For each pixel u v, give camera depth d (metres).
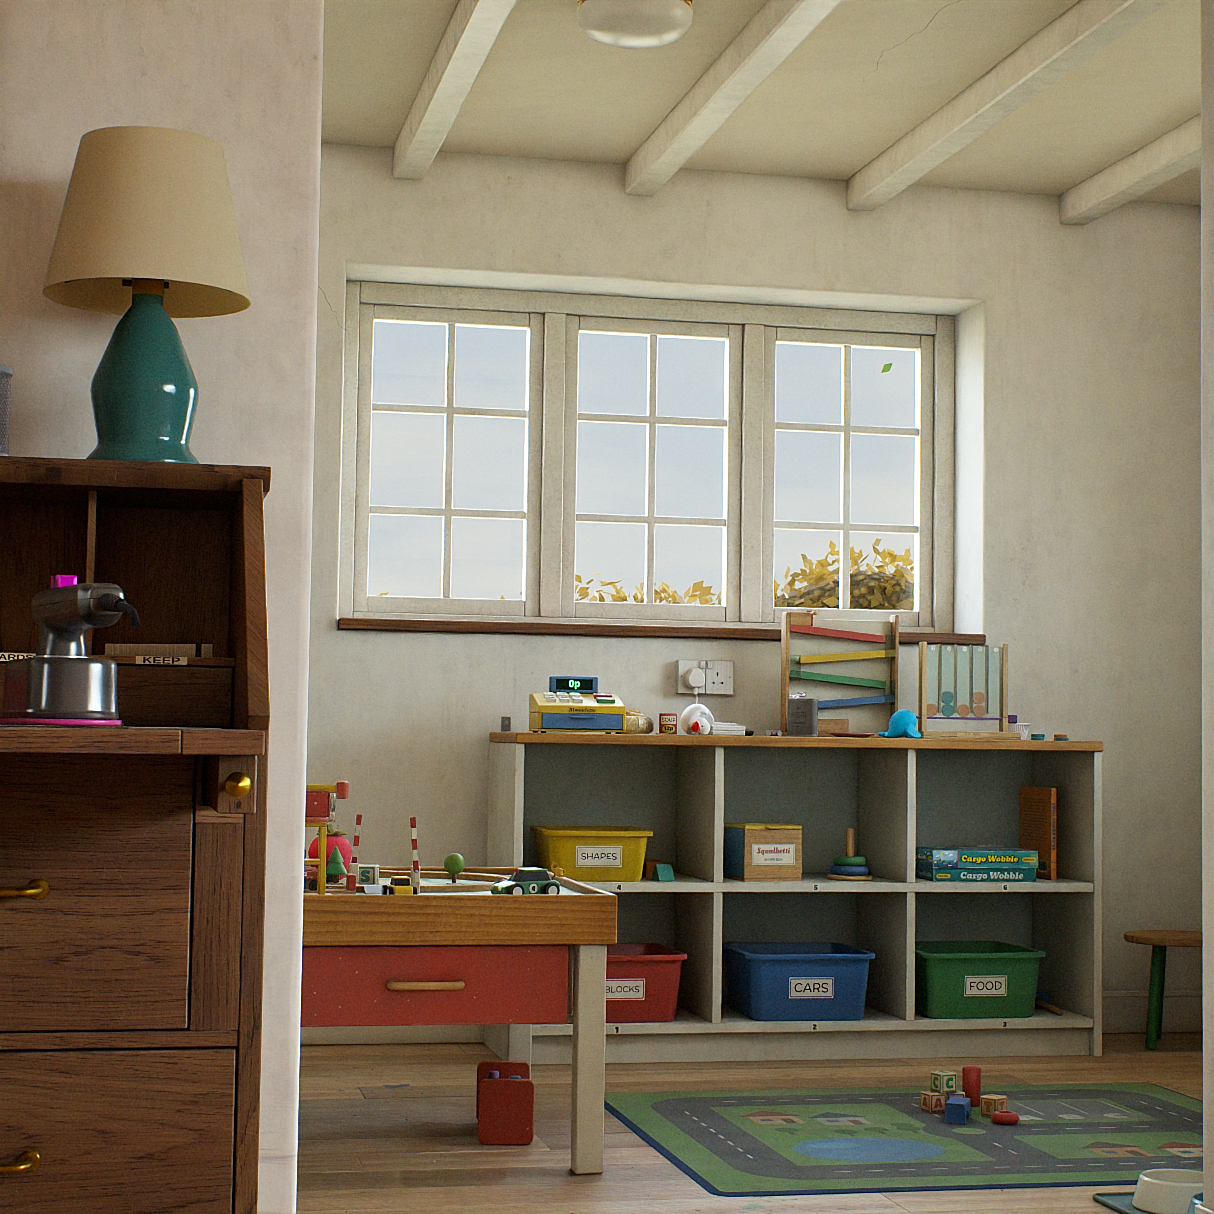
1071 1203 3.611
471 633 5.460
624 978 5.092
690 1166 3.850
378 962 3.756
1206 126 3.170
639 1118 4.326
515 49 4.682
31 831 1.857
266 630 1.970
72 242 2.154
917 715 5.689
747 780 5.553
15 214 2.344
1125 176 5.460
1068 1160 3.957
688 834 5.383
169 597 2.321
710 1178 3.747
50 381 2.341
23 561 2.292
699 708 5.181
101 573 2.308
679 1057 5.115
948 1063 5.158
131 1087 1.862
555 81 4.907
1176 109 5.051
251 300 2.392
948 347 5.991
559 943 3.788
